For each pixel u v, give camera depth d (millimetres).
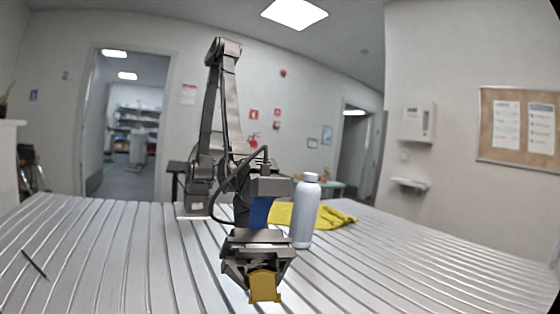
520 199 665
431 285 358
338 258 520
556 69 370
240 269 289
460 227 1019
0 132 356
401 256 524
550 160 481
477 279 330
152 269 351
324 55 3262
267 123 3252
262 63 3079
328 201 1137
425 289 347
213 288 343
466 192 1022
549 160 488
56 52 1563
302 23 2342
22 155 1396
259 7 2094
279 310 308
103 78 2458
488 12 748
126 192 2848
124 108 6543
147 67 4667
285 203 988
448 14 1056
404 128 1405
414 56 1391
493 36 771
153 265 365
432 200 1243
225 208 816
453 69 1108
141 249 408
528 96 612
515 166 721
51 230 319
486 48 845
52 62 1560
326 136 3868
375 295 355
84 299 198
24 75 1321
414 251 549
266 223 342
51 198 468
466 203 1011
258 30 2689
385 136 1651
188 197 666
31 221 300
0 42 708
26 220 289
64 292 184
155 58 4001
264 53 3072
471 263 418
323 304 330
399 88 1536
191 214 669
